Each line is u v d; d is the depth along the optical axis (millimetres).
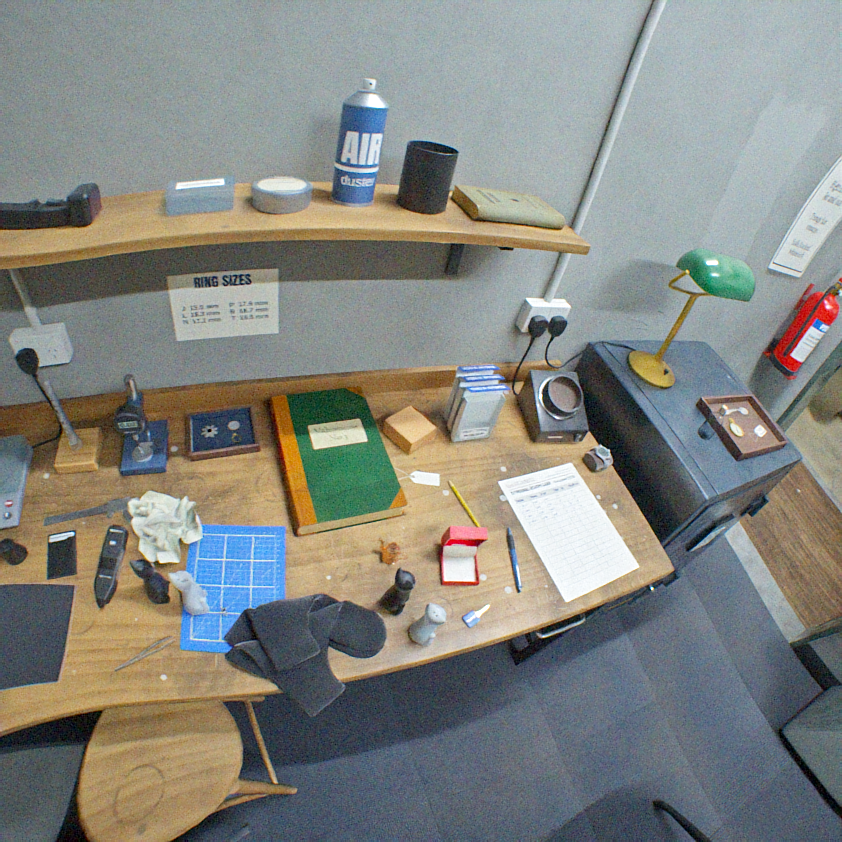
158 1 419
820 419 3320
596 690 1457
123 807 562
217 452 855
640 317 1215
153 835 548
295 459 858
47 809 795
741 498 1000
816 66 734
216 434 900
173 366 866
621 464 1111
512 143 736
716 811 1151
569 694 1438
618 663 1547
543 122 715
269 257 770
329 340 956
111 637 567
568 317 1127
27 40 412
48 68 430
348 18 499
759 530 2181
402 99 626
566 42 597
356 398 1006
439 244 863
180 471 825
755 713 1406
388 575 772
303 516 777
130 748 618
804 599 1865
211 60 485
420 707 1341
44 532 648
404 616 723
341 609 693
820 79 758
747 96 741
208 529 753
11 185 497
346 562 773
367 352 1014
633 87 684
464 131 697
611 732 1332
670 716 1384
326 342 957
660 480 986
